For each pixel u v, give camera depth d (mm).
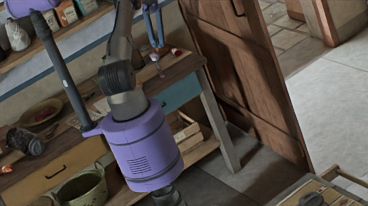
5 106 4811
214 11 4782
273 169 4933
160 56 4916
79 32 4935
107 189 4813
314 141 5034
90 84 4927
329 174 3518
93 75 5026
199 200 4928
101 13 4711
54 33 4676
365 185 3377
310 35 6264
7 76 4774
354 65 5652
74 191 4889
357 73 5547
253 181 4900
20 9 3598
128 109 3765
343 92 5402
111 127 3790
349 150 4825
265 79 4614
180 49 4900
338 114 5197
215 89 5479
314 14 6056
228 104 5337
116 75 3711
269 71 4504
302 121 5276
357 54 5768
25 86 4844
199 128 4941
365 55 5716
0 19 4672
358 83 5433
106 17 5001
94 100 4715
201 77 4743
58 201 4689
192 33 5331
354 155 4766
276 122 4796
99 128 3838
